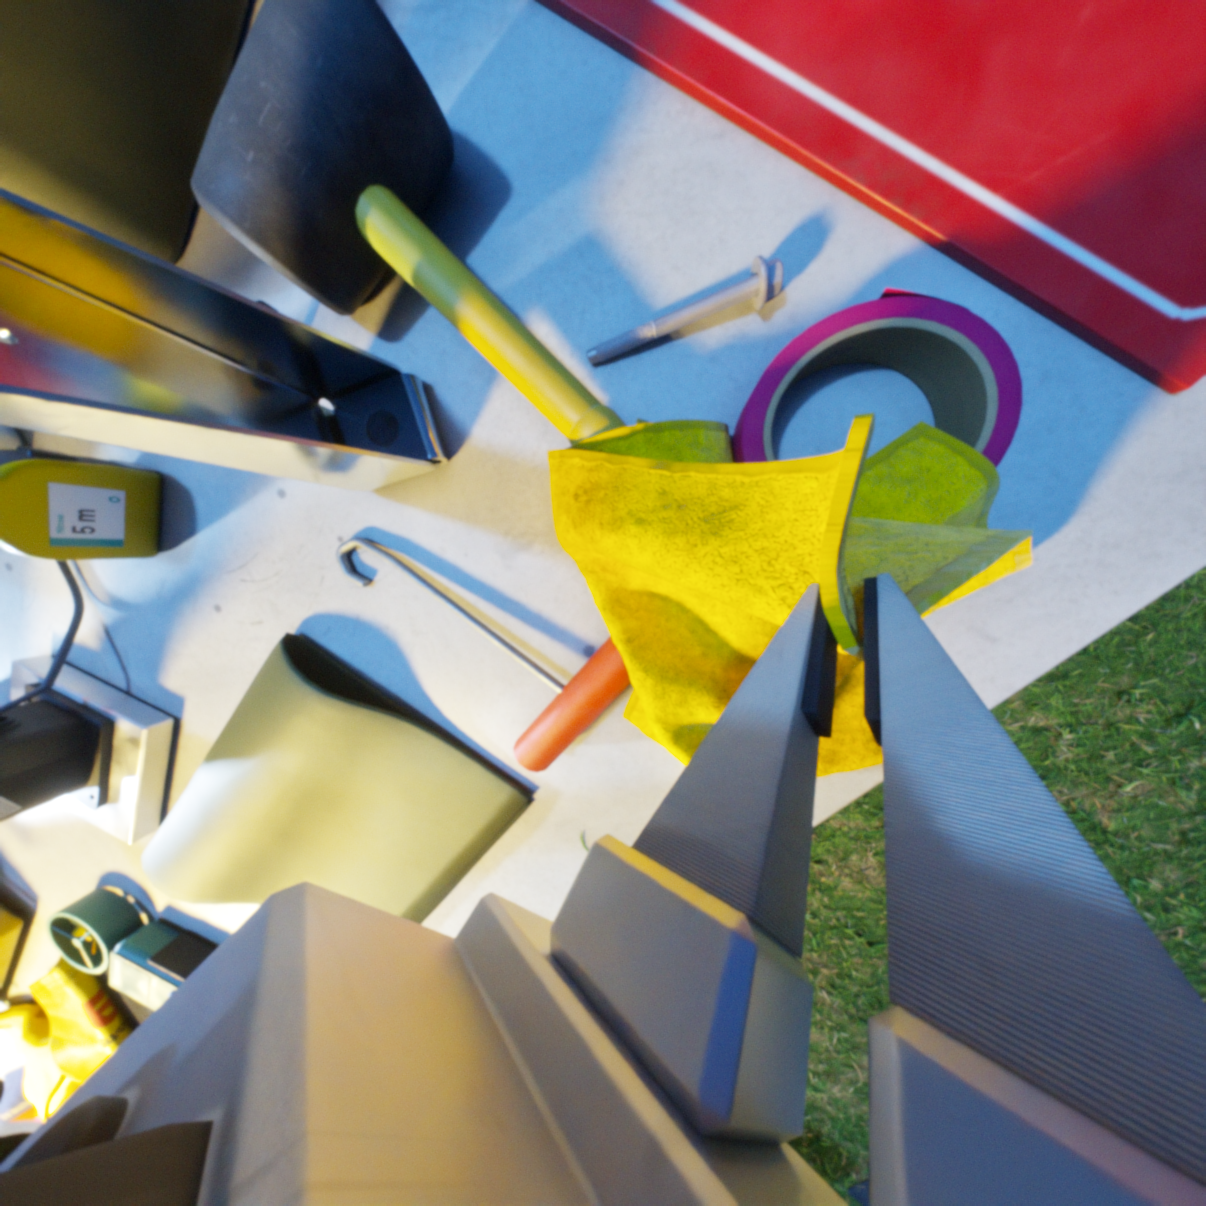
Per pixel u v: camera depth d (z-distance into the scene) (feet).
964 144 0.402
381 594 0.673
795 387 0.489
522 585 0.618
